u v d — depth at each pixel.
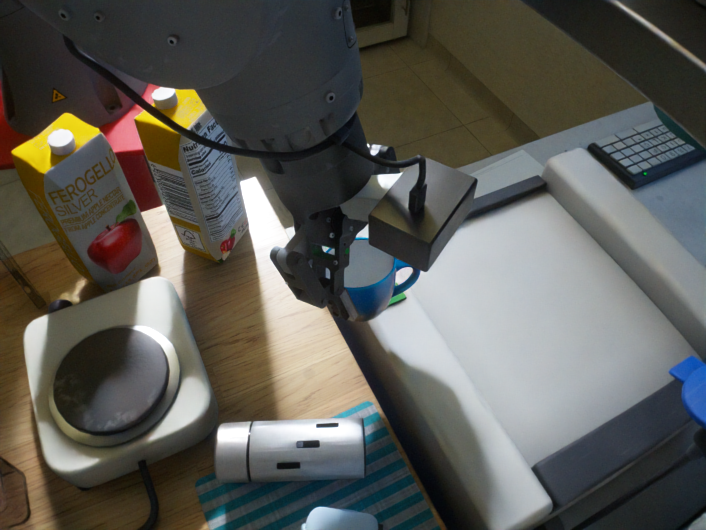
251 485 0.474
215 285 0.604
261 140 0.324
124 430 0.443
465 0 2.128
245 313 0.582
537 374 0.543
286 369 0.543
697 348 0.556
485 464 0.449
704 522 0.277
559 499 0.432
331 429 0.456
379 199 0.355
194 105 0.495
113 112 0.824
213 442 0.498
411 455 0.564
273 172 0.362
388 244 0.352
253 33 0.240
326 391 0.529
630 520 0.609
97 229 0.509
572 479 0.441
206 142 0.294
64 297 0.592
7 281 0.603
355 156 0.360
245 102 0.301
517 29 1.920
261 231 0.653
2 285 0.600
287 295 0.597
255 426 0.460
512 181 0.951
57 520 0.449
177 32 0.231
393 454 0.492
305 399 0.524
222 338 0.563
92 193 0.485
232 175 0.561
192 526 0.453
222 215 0.569
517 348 0.560
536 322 0.579
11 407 0.512
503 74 2.080
